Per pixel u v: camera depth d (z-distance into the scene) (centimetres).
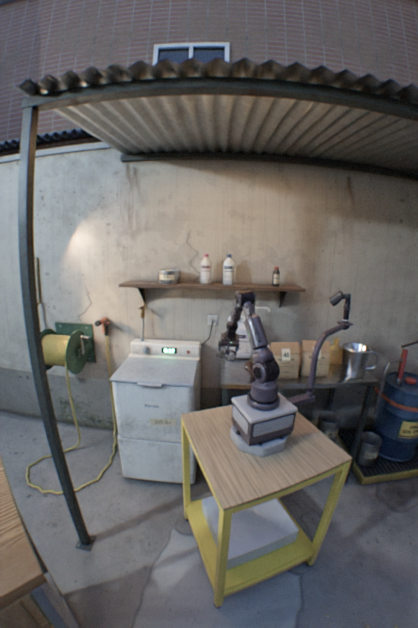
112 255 182.1
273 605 81.4
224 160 168.7
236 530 102.2
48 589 41.2
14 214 177.8
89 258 182.8
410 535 105.1
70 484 99.3
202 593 87.6
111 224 178.2
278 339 189.9
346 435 192.9
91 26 239.3
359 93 66.6
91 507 130.2
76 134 190.8
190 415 116.1
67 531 111.6
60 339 168.5
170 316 188.8
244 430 90.9
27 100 69.0
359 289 181.8
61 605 61.7
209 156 164.7
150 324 190.3
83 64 249.7
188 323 189.4
